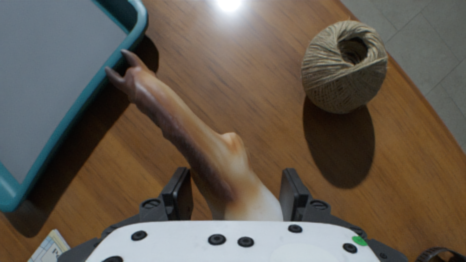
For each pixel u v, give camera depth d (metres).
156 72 0.223
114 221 0.259
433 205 0.237
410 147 0.226
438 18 0.768
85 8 0.206
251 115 0.229
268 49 0.214
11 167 0.246
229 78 0.222
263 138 0.234
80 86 0.224
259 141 0.235
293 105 0.225
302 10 0.203
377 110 0.221
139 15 0.185
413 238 0.246
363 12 0.786
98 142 0.241
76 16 0.208
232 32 0.211
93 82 0.200
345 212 0.244
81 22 0.209
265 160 0.238
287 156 0.236
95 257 0.062
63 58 0.218
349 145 0.230
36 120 0.233
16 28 0.211
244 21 0.208
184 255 0.061
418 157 0.228
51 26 0.210
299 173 0.239
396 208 0.240
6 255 0.277
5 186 0.247
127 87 0.095
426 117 0.218
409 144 0.225
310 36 0.209
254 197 0.131
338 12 0.201
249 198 0.129
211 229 0.074
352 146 0.230
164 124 0.096
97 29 0.210
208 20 0.210
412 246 0.247
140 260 0.059
